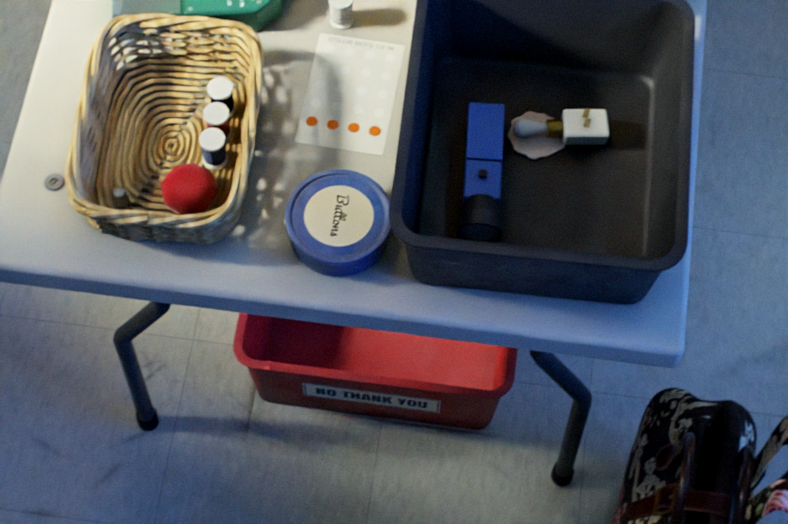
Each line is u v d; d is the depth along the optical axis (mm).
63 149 1875
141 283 1802
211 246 1821
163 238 1816
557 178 1860
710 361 2576
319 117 1897
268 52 1938
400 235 1682
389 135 1888
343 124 1894
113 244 1821
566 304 1793
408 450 2504
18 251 1816
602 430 2522
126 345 2252
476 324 1783
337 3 1917
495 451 2505
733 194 2712
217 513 2456
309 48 1941
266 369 2366
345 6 1916
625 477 2261
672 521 1978
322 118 1897
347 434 2515
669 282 1807
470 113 1857
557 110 1901
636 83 1919
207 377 2555
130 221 1758
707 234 2678
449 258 1723
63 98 1906
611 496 2475
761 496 1964
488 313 1788
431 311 1788
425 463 2495
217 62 1923
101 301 2612
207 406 2533
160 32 1892
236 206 1770
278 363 2370
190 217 1756
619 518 2187
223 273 1806
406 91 1760
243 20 1927
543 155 1869
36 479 2477
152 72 1920
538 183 1857
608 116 1898
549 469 2493
